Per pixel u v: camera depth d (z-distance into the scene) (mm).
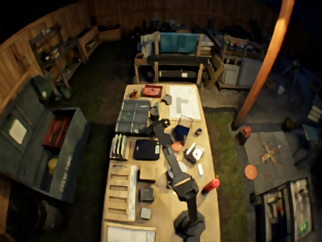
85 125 1962
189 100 1374
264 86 2898
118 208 778
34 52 1946
